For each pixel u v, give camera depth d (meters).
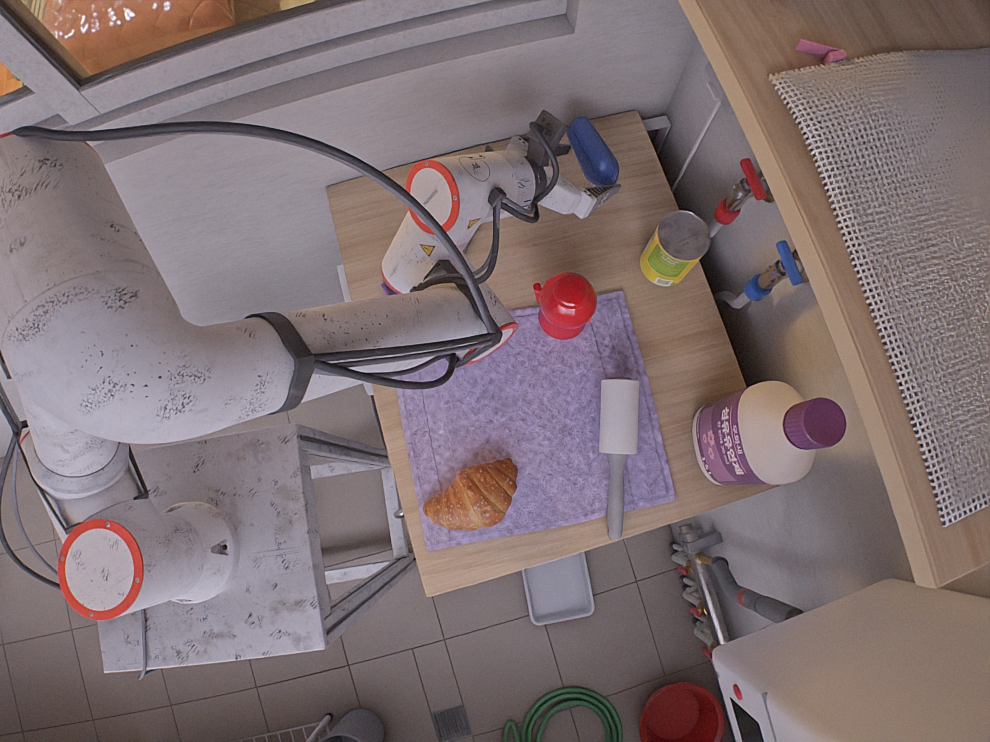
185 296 1.062
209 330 0.367
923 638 0.463
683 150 0.907
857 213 0.289
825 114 0.293
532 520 0.762
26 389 0.301
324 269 1.143
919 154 0.295
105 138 0.333
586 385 0.799
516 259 0.839
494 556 0.756
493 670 1.556
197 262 0.957
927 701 0.367
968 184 0.297
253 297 1.165
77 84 0.570
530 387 0.797
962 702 0.346
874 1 0.326
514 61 0.712
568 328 0.743
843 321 0.284
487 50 0.682
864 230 0.292
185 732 1.503
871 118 0.291
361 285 0.829
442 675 1.552
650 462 0.778
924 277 0.284
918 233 0.291
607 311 0.820
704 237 0.740
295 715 1.522
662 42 0.746
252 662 1.550
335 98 0.684
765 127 0.304
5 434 1.463
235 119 0.661
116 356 0.302
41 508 1.624
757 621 1.142
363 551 1.618
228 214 0.851
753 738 0.539
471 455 0.778
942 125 0.300
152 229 0.819
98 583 0.563
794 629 0.599
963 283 0.287
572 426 0.787
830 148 0.292
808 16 0.321
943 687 0.375
